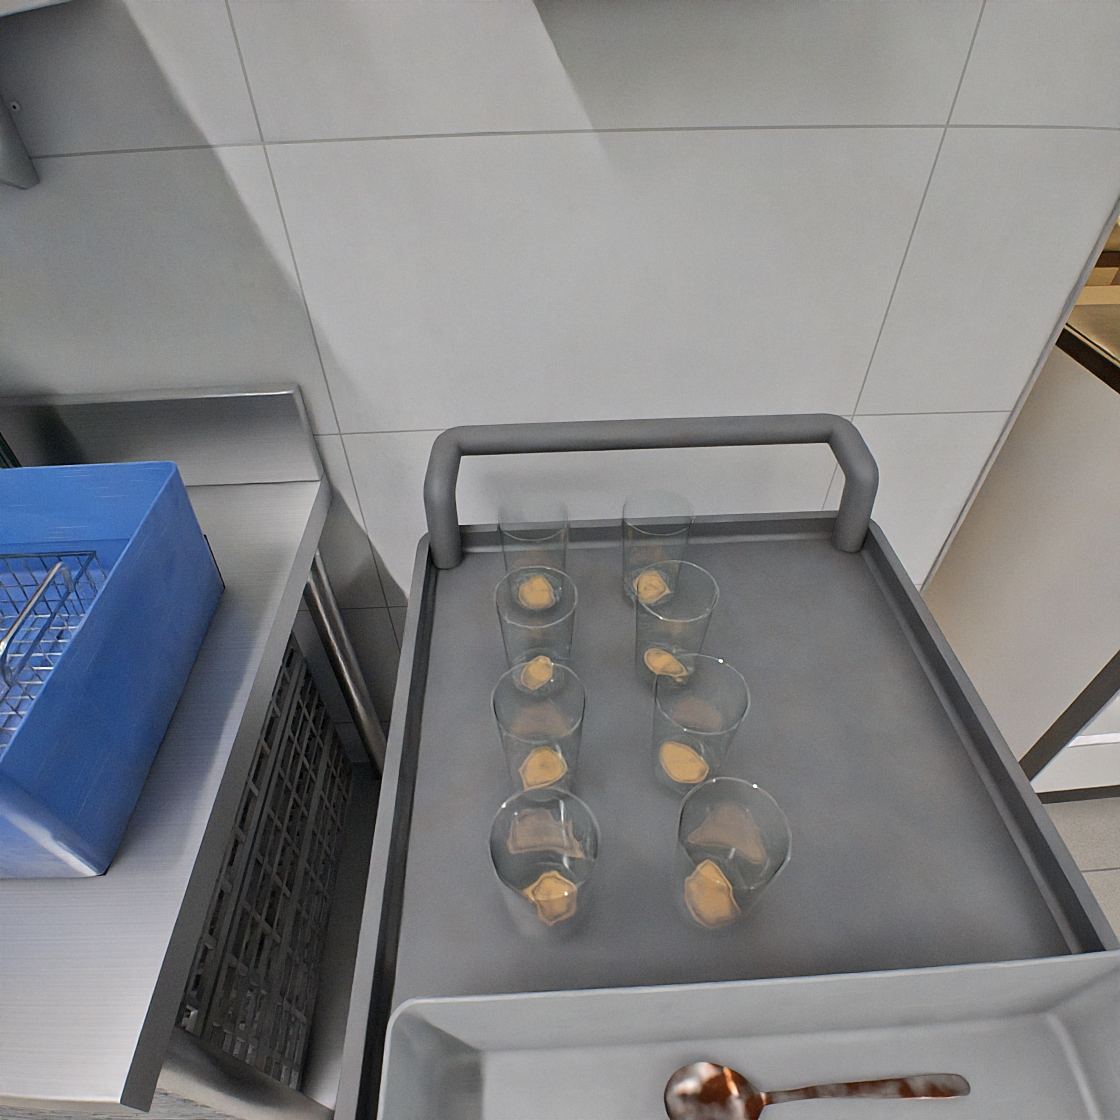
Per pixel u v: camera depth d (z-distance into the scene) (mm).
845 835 483
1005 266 663
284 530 726
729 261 652
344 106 550
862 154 589
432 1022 348
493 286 661
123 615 482
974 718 528
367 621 997
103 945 428
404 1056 335
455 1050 385
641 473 828
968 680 549
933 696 568
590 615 643
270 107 548
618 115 563
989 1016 391
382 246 630
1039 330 713
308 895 949
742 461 821
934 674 580
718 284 668
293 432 742
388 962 428
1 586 574
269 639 619
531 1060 387
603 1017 353
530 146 577
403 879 467
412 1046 349
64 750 415
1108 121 573
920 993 353
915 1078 371
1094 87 555
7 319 660
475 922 446
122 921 439
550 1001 332
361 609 978
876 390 758
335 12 506
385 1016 407
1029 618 1168
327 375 720
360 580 937
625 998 334
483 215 615
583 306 679
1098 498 1007
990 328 710
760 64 540
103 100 537
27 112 539
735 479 840
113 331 674
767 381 746
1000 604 1241
